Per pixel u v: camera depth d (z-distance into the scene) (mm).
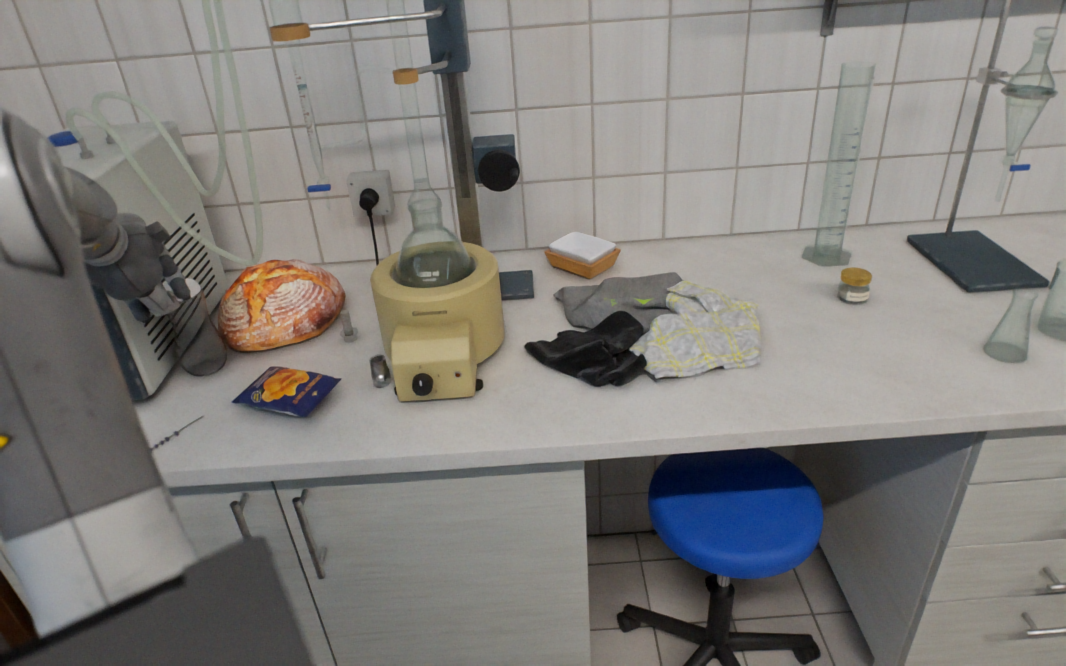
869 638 1472
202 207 1326
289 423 1054
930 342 1124
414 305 1058
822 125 1403
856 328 1174
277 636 307
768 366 1099
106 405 423
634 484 1888
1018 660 1335
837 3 1287
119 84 1324
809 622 1701
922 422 970
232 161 1407
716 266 1399
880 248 1419
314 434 1028
